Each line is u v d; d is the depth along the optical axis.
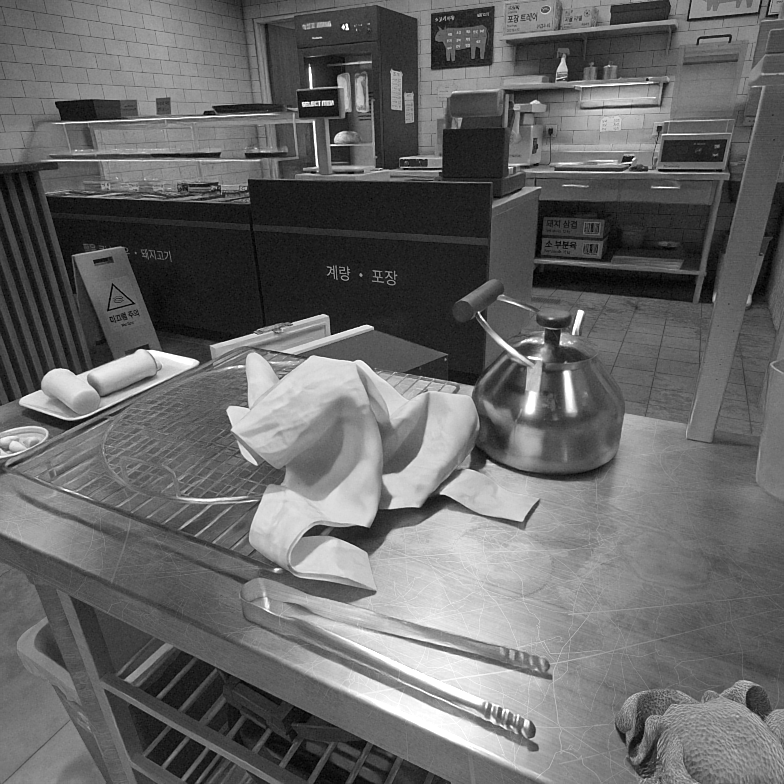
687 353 3.084
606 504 0.500
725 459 0.560
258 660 0.371
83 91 4.020
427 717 0.325
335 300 2.853
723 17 3.714
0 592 1.601
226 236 3.007
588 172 3.818
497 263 2.557
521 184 2.867
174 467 0.530
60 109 3.727
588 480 0.534
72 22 3.872
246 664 0.381
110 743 0.681
